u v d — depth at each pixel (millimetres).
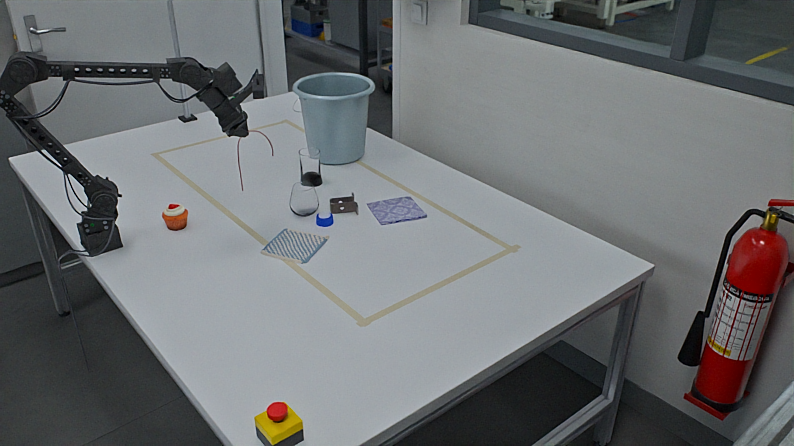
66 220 2083
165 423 2304
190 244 1966
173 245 1961
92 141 2623
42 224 2605
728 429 2121
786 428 1110
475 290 1777
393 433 1382
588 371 2489
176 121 2813
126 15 3069
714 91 1814
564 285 1800
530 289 1783
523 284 1802
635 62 2004
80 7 2930
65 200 2197
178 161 2467
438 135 2705
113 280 1804
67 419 2317
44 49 2898
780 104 1724
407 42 2668
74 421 2309
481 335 1616
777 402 1156
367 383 1471
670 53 1915
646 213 2094
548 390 2456
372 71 5794
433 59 2588
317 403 1418
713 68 1839
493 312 1695
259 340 1594
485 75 2414
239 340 1593
